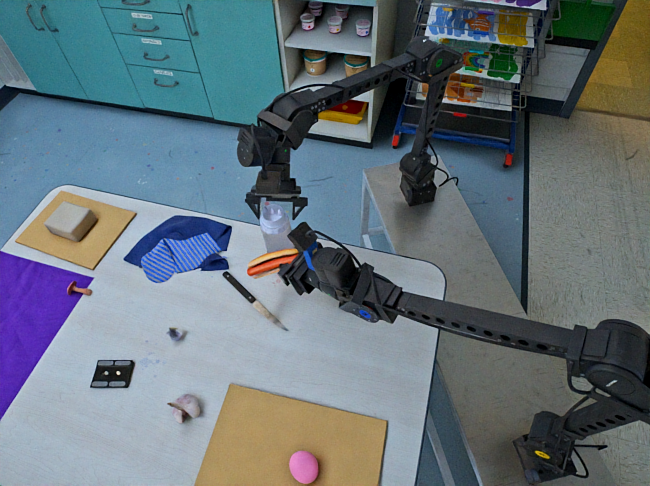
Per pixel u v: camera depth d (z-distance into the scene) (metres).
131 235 1.175
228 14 1.847
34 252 1.156
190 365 0.950
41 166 2.386
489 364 1.113
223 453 0.831
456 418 1.061
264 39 1.896
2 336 1.009
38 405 0.909
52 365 0.962
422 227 1.386
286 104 0.834
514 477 0.955
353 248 1.116
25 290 1.084
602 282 1.795
